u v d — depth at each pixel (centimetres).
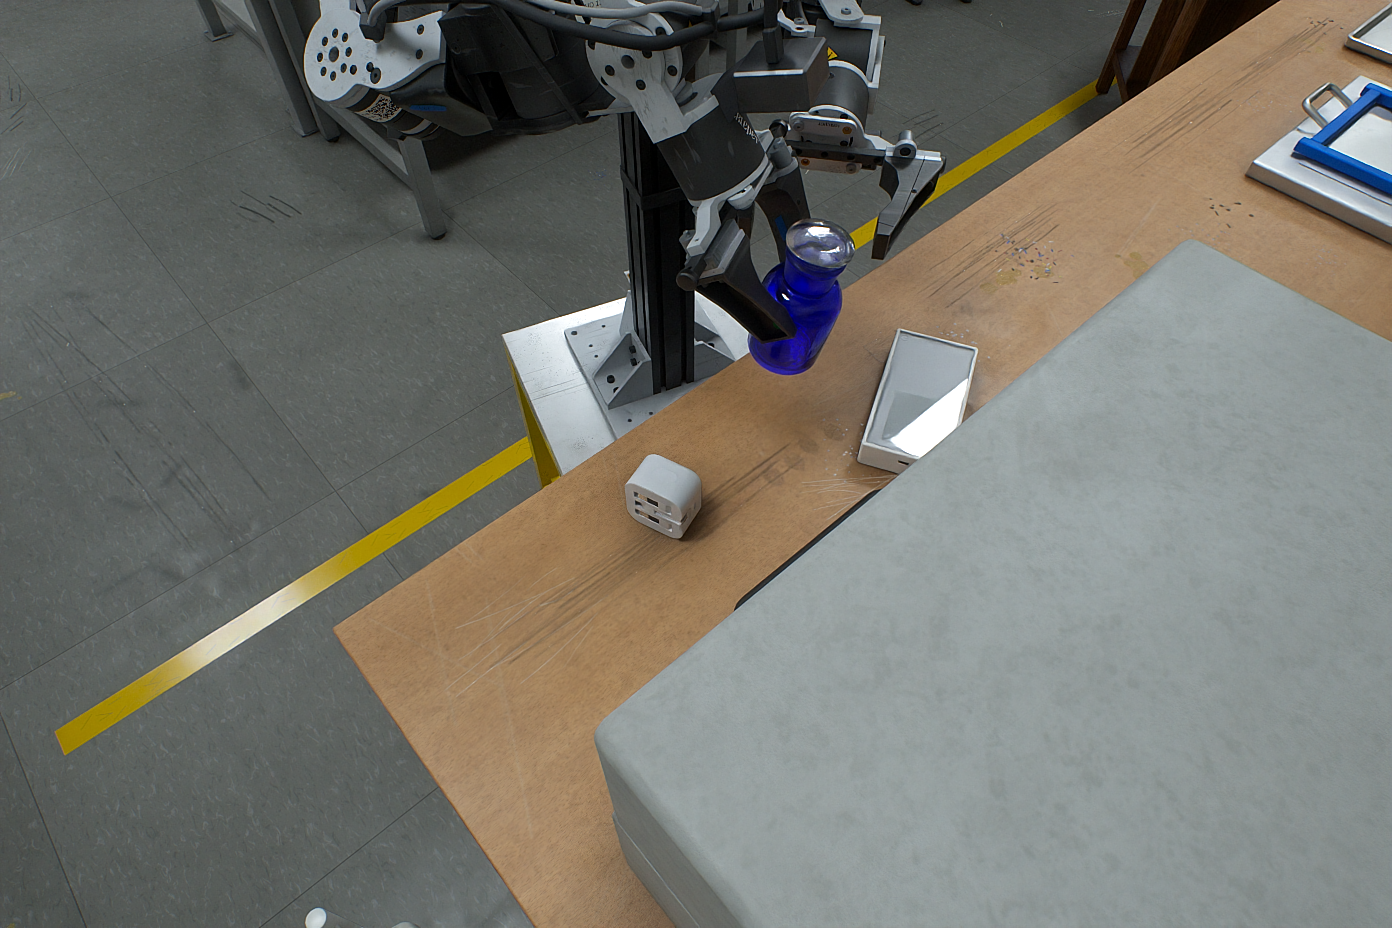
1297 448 37.3
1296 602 32.8
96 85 245.6
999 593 32.9
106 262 199.3
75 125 233.3
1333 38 106.2
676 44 44.6
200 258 200.4
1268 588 33.1
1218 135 93.2
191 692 136.8
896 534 34.5
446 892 119.6
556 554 60.8
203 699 136.1
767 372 71.6
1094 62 256.9
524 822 49.9
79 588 147.9
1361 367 40.3
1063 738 29.5
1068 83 249.6
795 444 67.0
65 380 177.0
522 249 203.1
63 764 129.9
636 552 61.0
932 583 33.2
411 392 175.6
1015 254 80.9
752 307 55.0
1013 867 27.0
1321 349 41.0
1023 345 73.7
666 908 43.9
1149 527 34.8
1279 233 83.1
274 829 124.4
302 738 132.5
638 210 90.3
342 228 207.4
